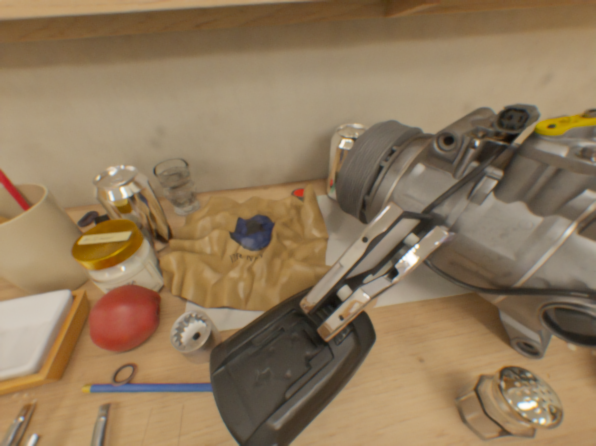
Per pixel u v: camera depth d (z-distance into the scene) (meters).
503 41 0.387
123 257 0.266
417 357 0.255
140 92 0.366
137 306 0.250
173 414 0.228
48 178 0.436
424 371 0.245
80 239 0.276
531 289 0.188
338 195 0.323
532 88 0.446
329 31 0.348
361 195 0.283
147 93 0.369
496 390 0.177
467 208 0.214
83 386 0.243
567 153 0.165
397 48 0.374
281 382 0.197
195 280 0.307
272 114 0.414
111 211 0.311
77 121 0.381
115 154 0.424
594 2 0.353
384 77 0.399
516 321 0.246
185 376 0.251
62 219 0.306
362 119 0.442
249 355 0.211
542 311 0.189
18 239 0.264
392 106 0.433
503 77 0.426
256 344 0.208
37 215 0.274
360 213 0.309
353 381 0.242
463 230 0.217
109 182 0.309
